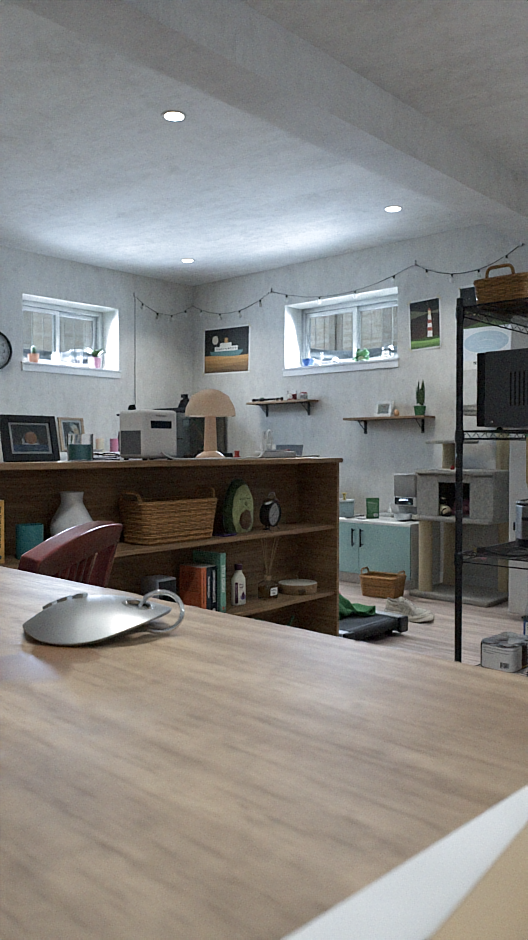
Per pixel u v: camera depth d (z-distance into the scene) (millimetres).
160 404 6830
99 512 2587
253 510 2965
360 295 5895
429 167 3503
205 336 6979
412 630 4025
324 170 4140
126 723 166
